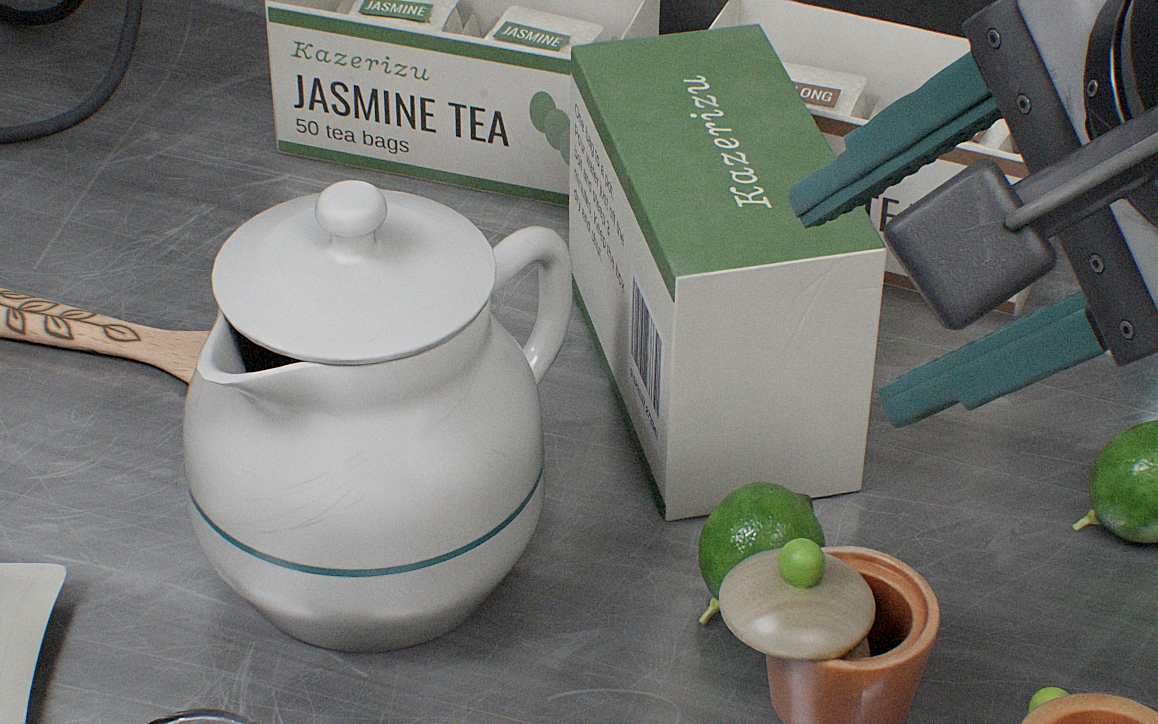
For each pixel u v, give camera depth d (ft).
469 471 2.635
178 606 2.842
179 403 3.120
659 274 2.803
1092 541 2.948
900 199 3.236
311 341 2.538
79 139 3.572
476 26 3.561
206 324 3.245
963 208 1.476
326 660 2.779
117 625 2.817
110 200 3.456
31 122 3.604
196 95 3.665
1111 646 2.813
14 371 3.165
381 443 2.593
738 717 2.722
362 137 3.485
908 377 2.031
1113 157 1.466
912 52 3.386
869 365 2.883
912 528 2.961
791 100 3.009
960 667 2.785
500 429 2.665
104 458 3.038
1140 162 1.525
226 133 3.589
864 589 2.628
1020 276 1.474
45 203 3.449
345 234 2.569
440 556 2.660
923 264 1.479
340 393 2.565
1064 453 3.070
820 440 2.938
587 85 3.036
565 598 2.861
